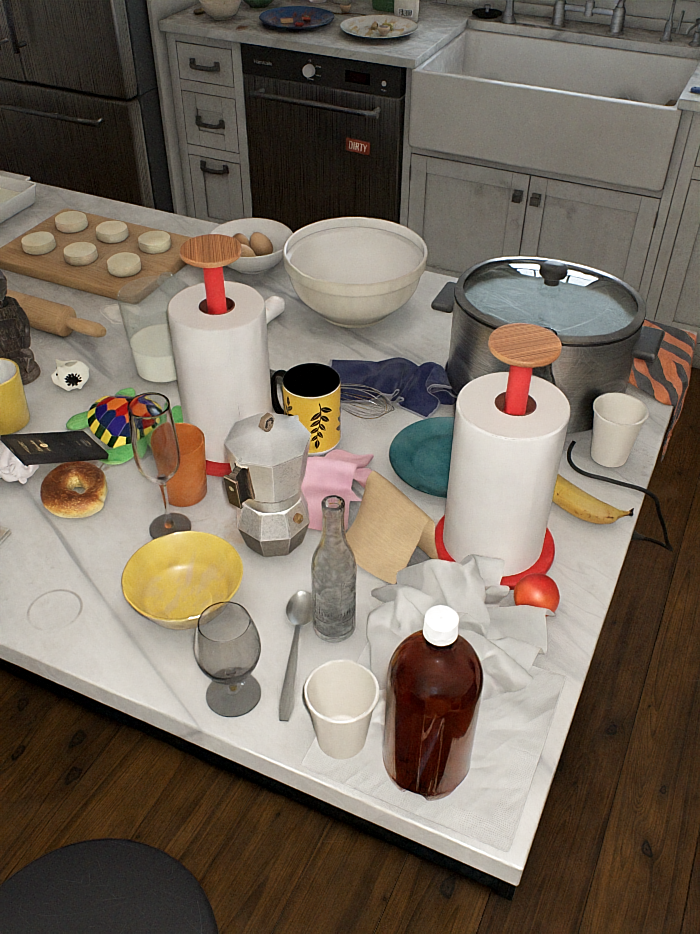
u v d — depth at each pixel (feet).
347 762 3.266
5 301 4.749
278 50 9.989
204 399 4.202
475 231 10.371
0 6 10.360
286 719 3.394
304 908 5.832
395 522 3.863
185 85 10.820
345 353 5.253
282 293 5.763
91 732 6.799
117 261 5.776
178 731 3.452
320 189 10.839
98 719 6.885
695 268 9.538
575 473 4.466
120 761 6.618
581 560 4.024
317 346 5.307
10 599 3.841
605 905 5.854
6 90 11.060
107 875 3.853
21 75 10.825
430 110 9.568
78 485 4.348
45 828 6.231
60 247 6.065
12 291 5.419
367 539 3.936
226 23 10.276
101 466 4.488
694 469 9.096
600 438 4.407
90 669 3.571
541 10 10.500
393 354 5.247
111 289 5.655
